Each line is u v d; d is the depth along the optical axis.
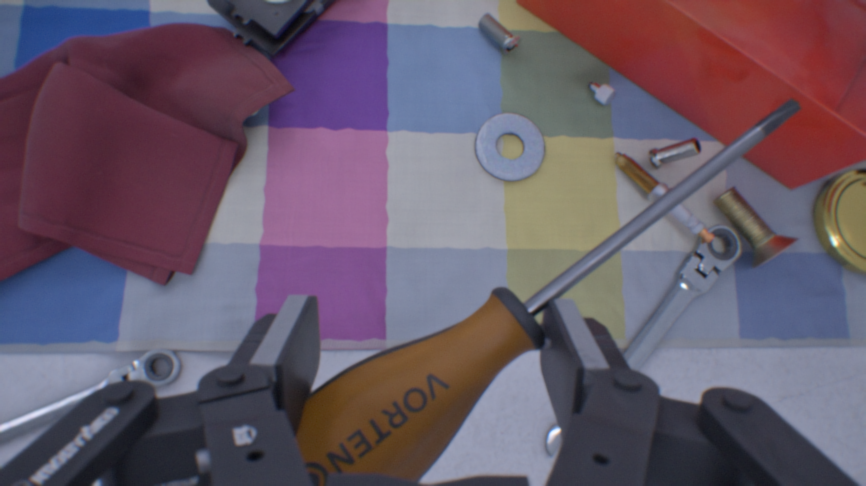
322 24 0.369
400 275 0.345
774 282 0.368
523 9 0.385
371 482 0.088
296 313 0.139
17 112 0.329
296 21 0.350
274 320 0.136
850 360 0.364
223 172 0.340
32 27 0.351
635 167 0.360
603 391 0.109
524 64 0.378
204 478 0.109
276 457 0.083
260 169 0.349
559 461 0.083
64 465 0.088
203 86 0.330
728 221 0.372
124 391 0.103
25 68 0.333
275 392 0.119
